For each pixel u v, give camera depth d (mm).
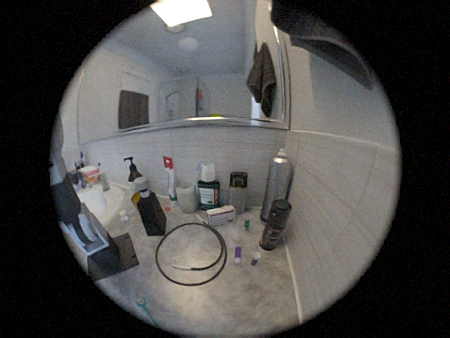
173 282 146
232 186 365
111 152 457
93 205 374
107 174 524
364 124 67
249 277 174
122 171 481
